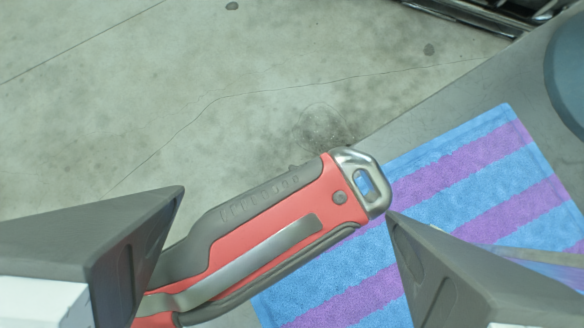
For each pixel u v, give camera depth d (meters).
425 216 0.273
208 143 1.183
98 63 1.231
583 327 0.062
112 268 0.064
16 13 1.261
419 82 1.261
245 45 1.267
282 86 1.238
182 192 0.111
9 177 1.134
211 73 1.238
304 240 0.101
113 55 1.240
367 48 1.282
